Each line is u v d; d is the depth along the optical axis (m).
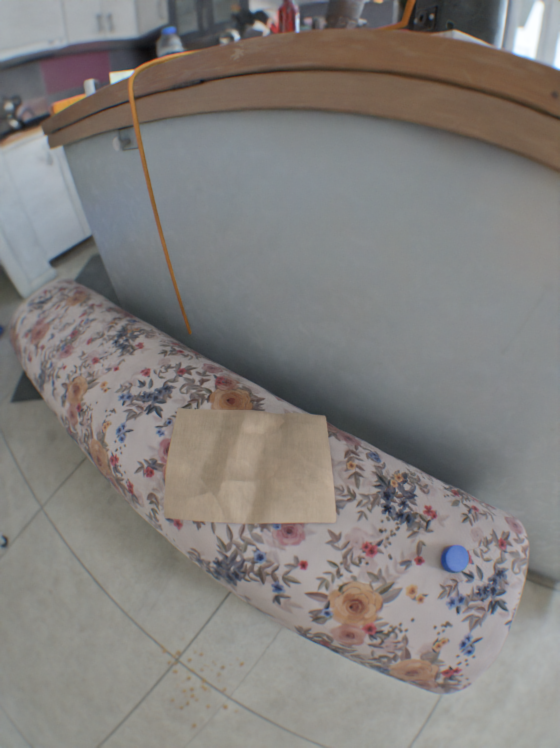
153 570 0.574
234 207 0.326
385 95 0.145
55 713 0.256
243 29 0.861
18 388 0.916
